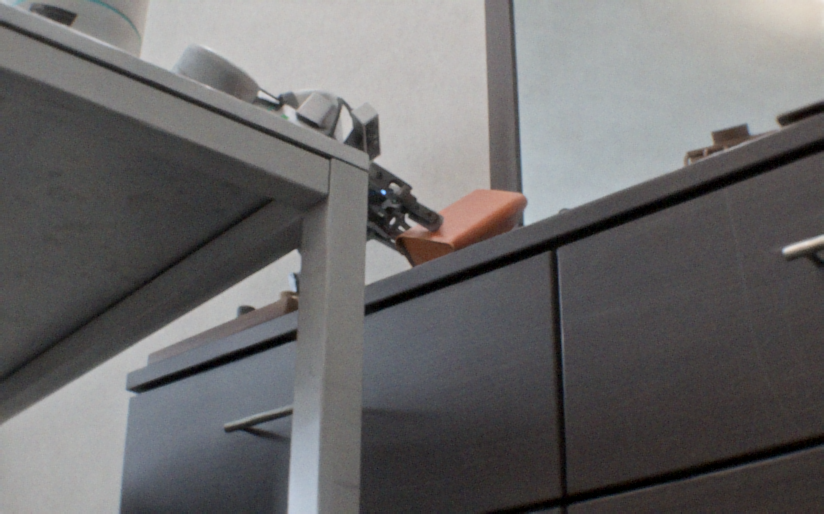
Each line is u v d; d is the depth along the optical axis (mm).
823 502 799
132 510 1340
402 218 1444
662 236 980
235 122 842
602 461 942
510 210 1423
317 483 778
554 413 992
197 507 1263
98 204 958
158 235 1005
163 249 1028
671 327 943
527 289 1060
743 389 878
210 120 827
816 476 810
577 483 950
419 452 1078
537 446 991
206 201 951
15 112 836
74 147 879
